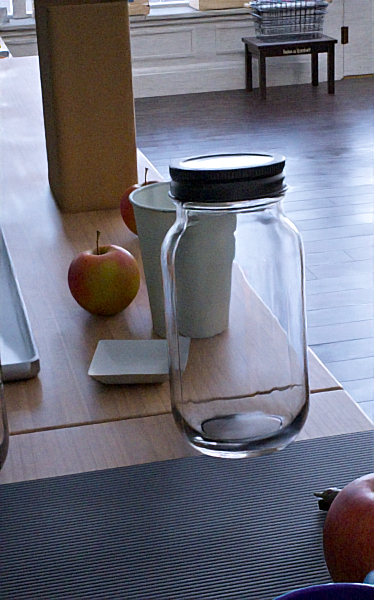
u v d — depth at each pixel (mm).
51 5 1361
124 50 1258
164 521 679
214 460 746
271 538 658
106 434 796
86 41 1248
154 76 6769
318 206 4538
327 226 4290
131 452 771
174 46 6757
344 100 6452
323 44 6515
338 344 3257
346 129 5776
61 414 828
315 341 3284
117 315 1005
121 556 647
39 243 1206
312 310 3507
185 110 6383
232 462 742
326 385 855
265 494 703
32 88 2049
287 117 6099
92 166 1293
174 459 749
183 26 6731
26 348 935
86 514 690
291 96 6624
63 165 1285
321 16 6580
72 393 860
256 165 702
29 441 792
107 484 723
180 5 6954
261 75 6505
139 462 757
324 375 871
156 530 671
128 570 634
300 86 6897
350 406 820
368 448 752
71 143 1279
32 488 722
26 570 638
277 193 711
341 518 566
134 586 620
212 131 5864
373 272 3801
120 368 897
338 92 6675
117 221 1268
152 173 1456
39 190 1403
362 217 4376
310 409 819
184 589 615
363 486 576
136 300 1037
